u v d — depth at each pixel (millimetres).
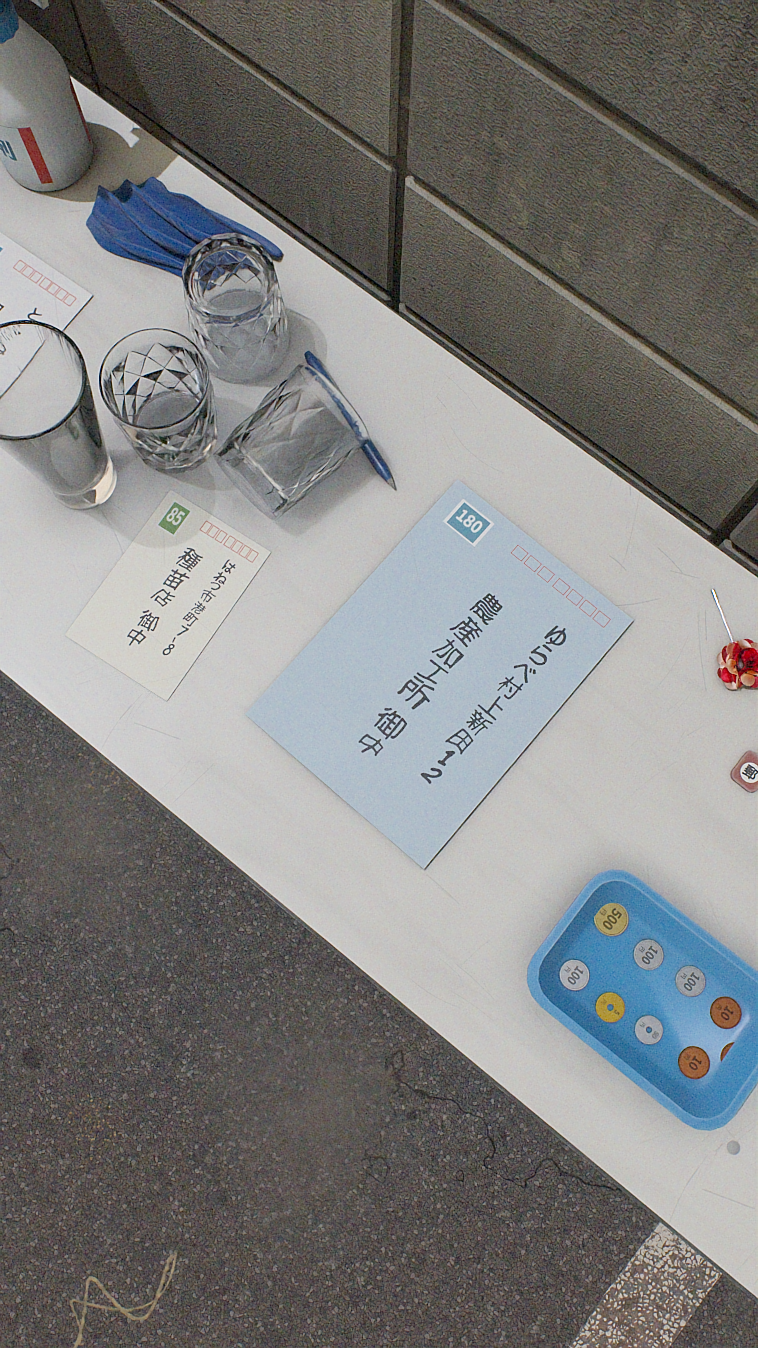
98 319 986
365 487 955
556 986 861
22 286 990
